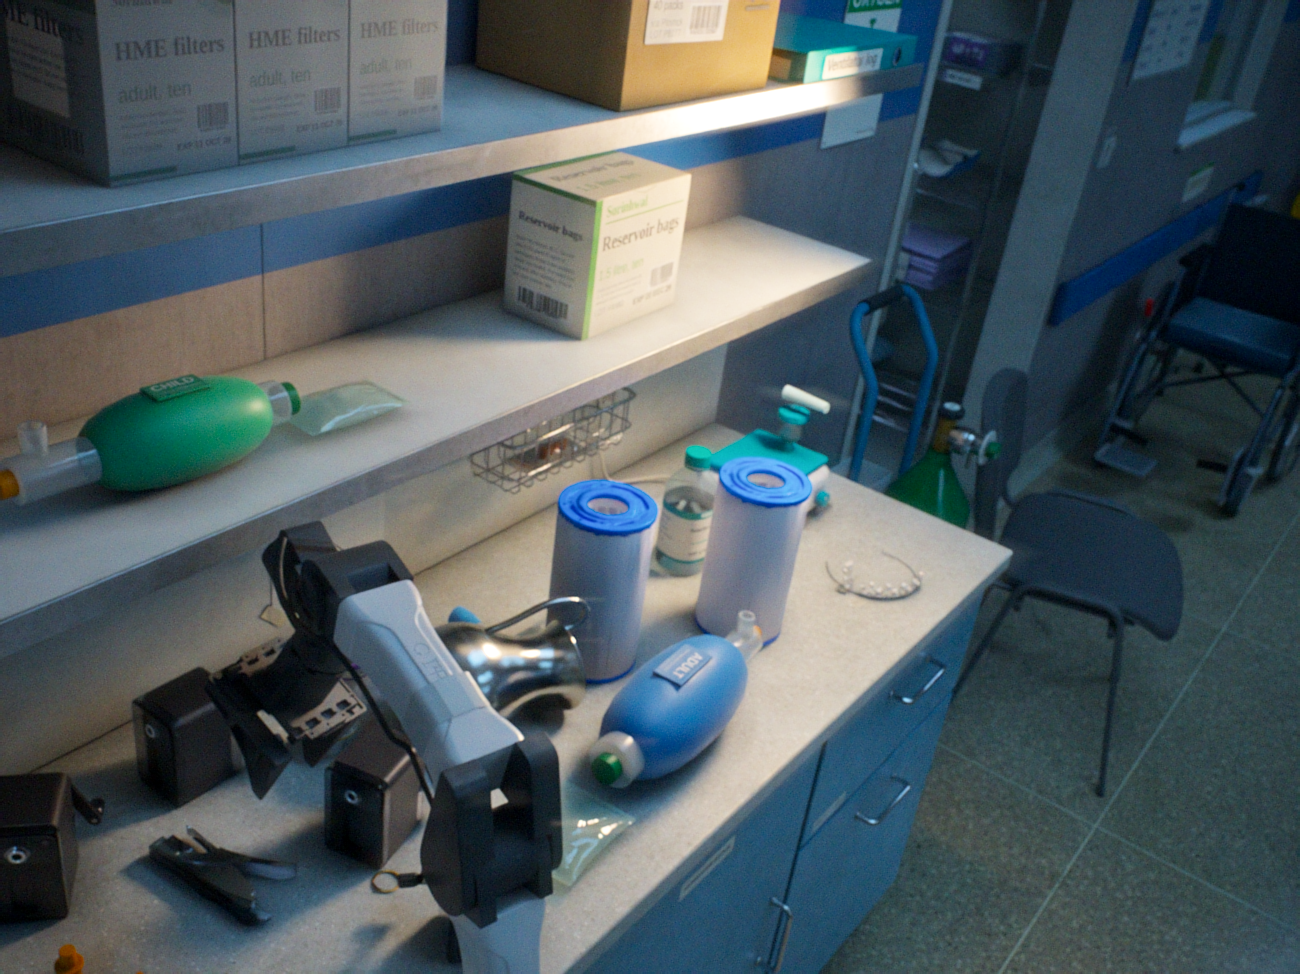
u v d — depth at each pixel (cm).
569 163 164.3
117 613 141.3
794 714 166.3
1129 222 428.5
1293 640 372.8
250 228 136.1
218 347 138.8
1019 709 326.3
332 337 152.0
